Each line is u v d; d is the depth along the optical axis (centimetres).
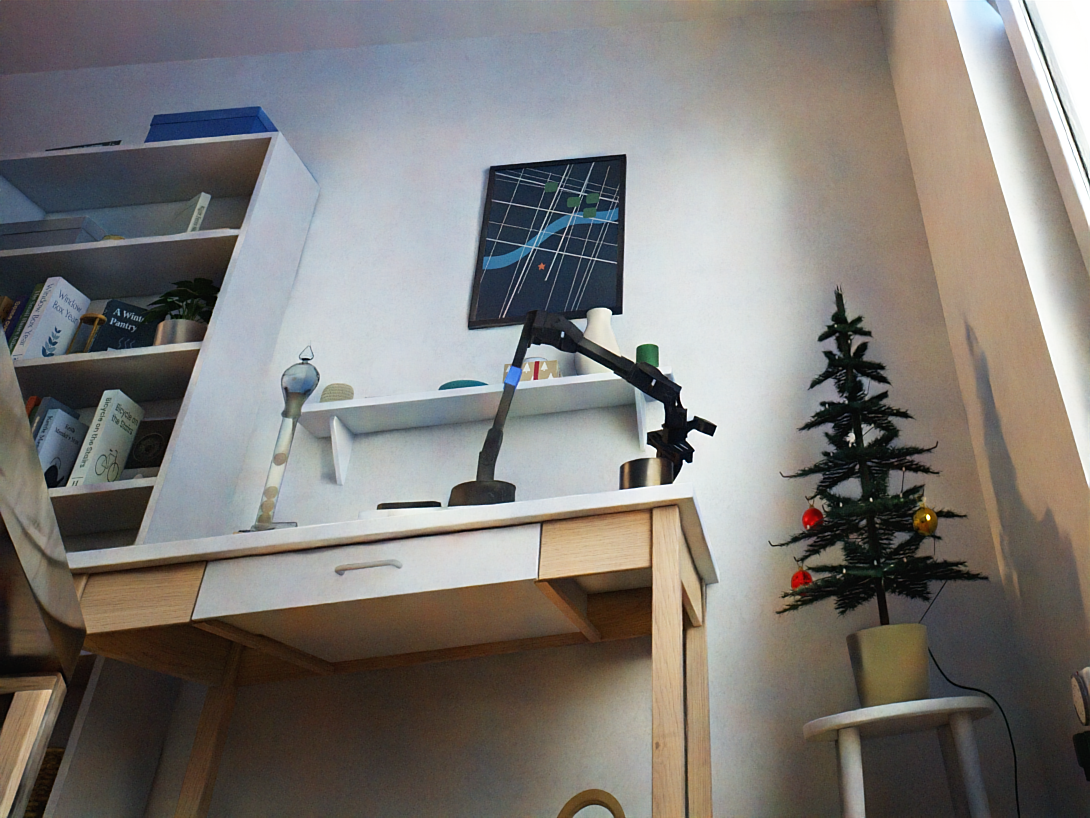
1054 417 166.3
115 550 156.5
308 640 178.2
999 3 215.0
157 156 262.7
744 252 271.8
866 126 302.0
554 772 192.2
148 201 278.0
